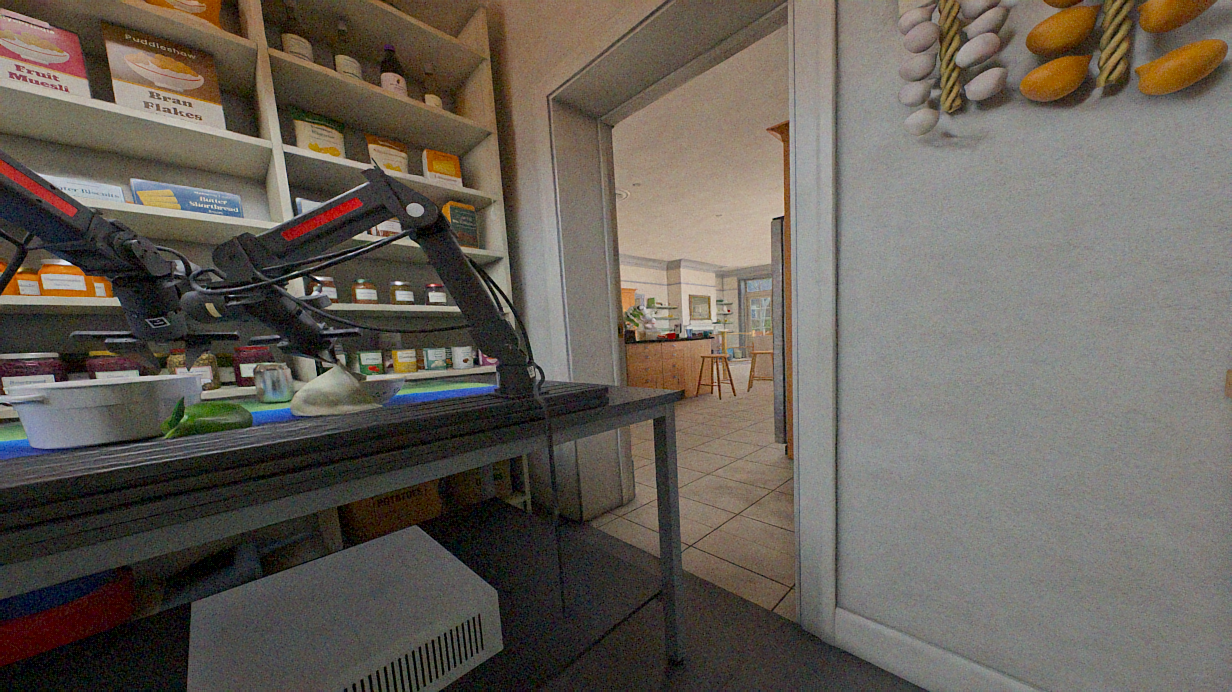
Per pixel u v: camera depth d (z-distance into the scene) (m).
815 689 0.807
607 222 1.592
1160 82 0.493
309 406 0.698
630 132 3.293
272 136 1.056
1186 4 0.456
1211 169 0.510
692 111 3.018
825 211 0.814
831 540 0.888
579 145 1.495
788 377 2.193
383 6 1.219
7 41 0.828
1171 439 0.558
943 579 0.766
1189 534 0.558
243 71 1.104
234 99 1.206
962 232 0.685
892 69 0.725
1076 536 0.635
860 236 0.793
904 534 0.803
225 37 0.985
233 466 0.358
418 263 1.587
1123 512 0.598
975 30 0.594
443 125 1.417
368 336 1.476
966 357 0.702
